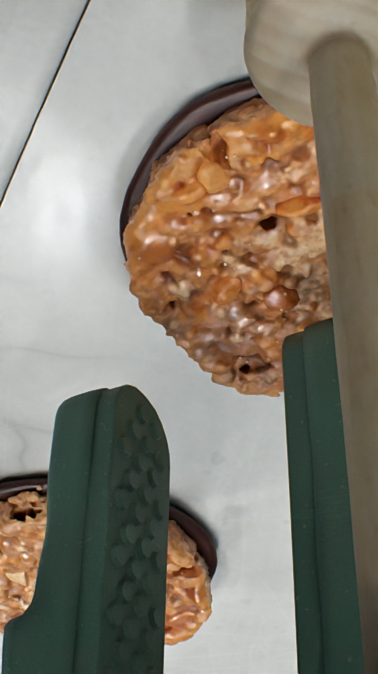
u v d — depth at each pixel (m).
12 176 0.155
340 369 0.071
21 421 0.191
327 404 0.122
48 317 0.172
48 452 0.197
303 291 0.153
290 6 0.102
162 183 0.139
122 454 0.137
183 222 0.145
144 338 0.174
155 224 0.145
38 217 0.157
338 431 0.119
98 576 0.123
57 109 0.143
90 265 0.163
